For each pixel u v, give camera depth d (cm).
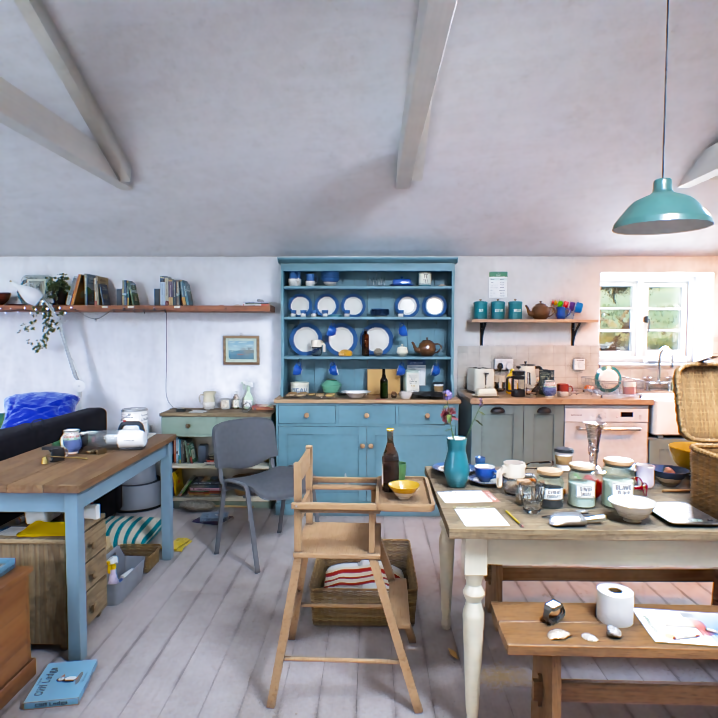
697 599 295.9
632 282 488.4
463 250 455.0
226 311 444.9
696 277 483.0
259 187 389.1
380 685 223.9
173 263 466.7
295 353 465.7
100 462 272.9
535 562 192.4
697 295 481.5
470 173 374.4
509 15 274.4
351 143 351.3
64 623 245.8
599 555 191.8
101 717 205.2
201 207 409.4
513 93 315.9
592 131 340.4
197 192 394.5
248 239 444.5
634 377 463.2
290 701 214.2
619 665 237.6
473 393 437.1
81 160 324.8
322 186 387.5
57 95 320.5
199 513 432.7
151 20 278.8
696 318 482.8
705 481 202.2
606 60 296.3
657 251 453.4
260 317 467.7
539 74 304.5
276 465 427.6
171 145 354.4
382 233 435.5
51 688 217.1
